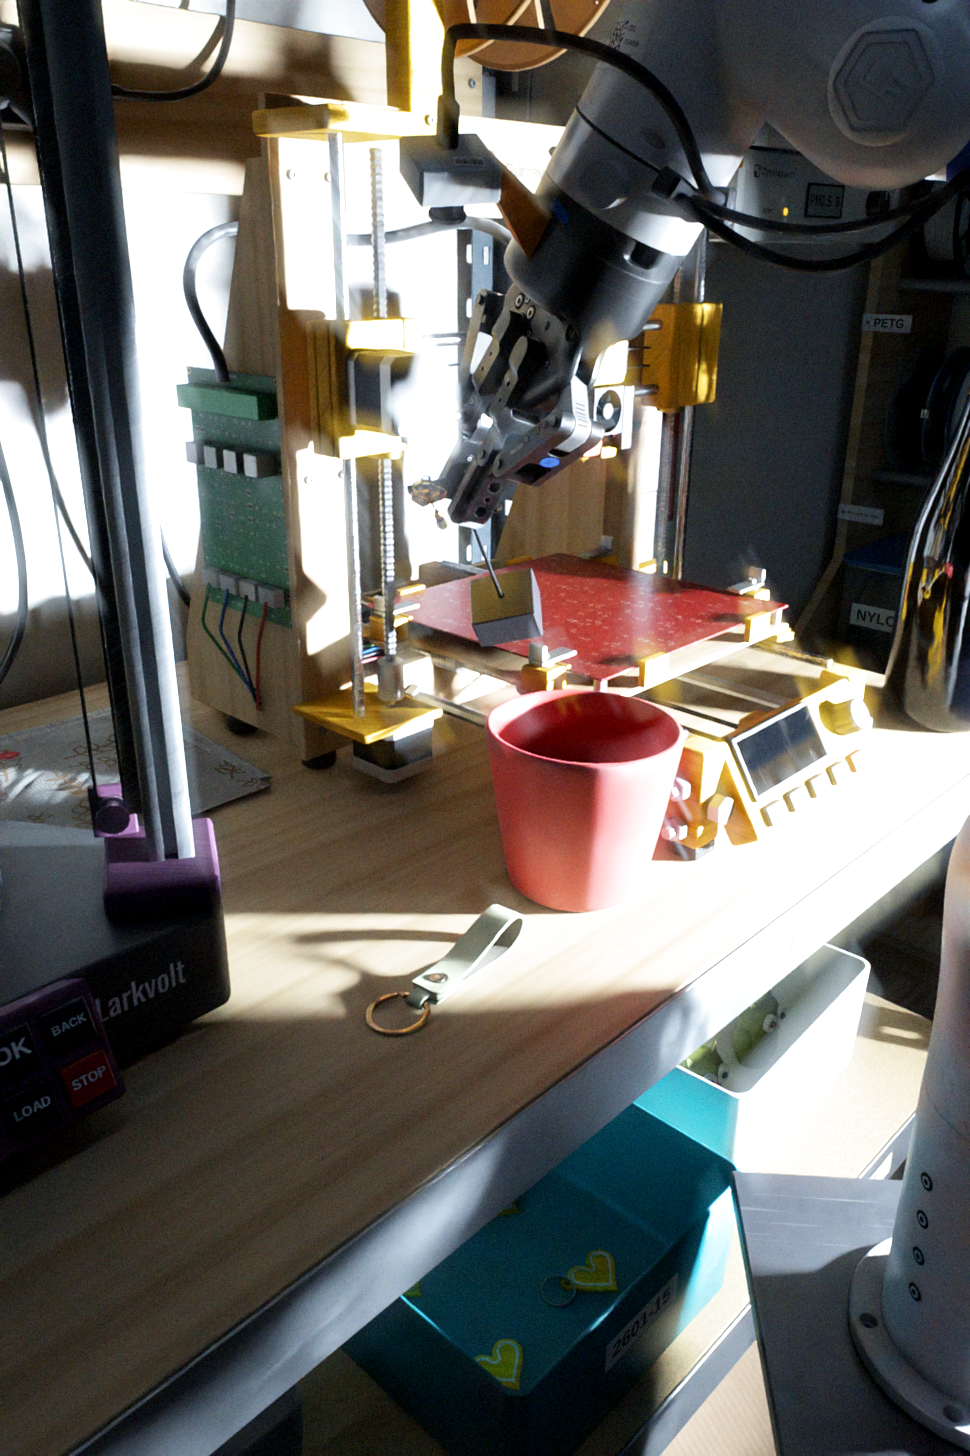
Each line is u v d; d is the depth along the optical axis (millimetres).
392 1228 429
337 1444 663
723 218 474
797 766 693
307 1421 675
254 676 804
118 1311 386
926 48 408
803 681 952
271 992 550
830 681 769
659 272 512
